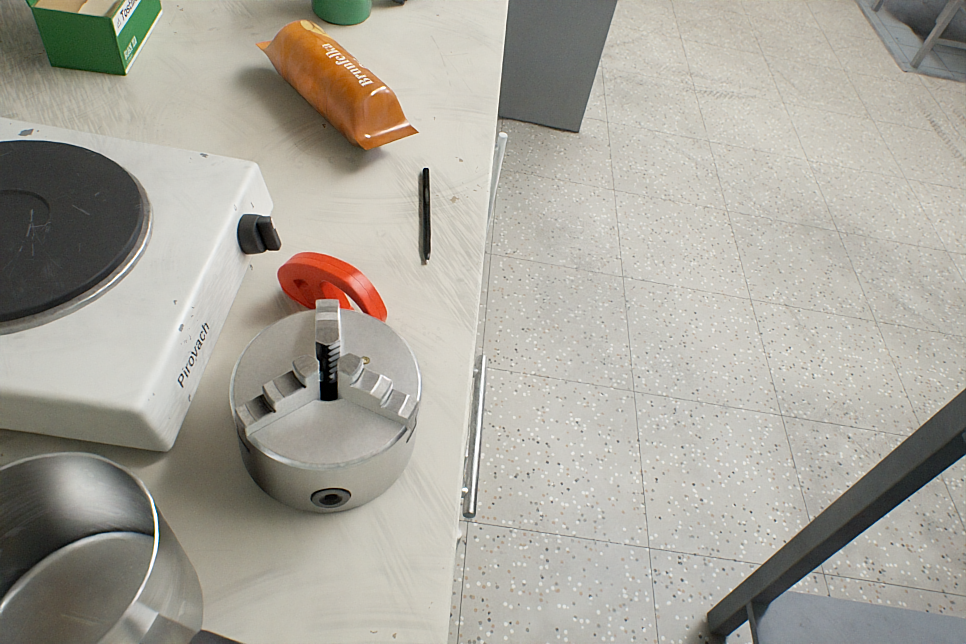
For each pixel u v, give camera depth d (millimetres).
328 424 418
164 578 320
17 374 407
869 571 1489
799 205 2357
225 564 411
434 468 475
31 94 670
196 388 469
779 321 1960
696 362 1806
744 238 2186
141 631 307
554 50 2209
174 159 553
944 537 1577
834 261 2184
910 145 2760
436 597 418
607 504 1493
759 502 1558
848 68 3144
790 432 1703
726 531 1496
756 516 1533
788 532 1519
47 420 417
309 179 652
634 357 1782
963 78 3254
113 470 339
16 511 349
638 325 1860
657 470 1570
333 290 522
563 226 2081
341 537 433
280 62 710
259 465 418
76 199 490
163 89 709
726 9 3366
